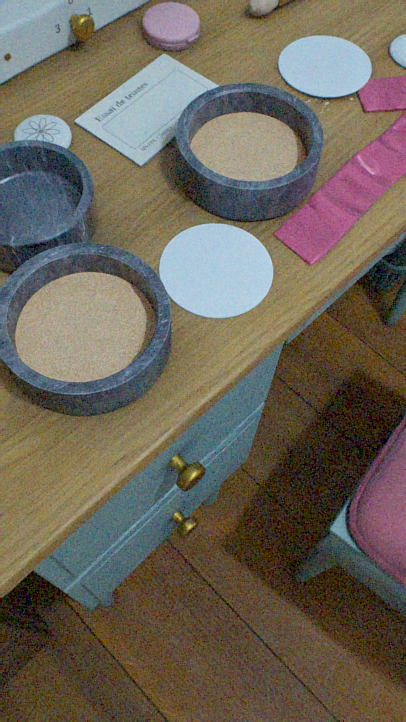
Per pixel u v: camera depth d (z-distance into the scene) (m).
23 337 0.449
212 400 0.459
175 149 0.563
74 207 0.512
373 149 0.571
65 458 0.427
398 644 1.090
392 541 0.711
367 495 0.743
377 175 0.559
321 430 1.265
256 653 1.072
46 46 0.595
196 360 0.467
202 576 1.125
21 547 0.399
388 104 0.599
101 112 0.575
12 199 0.512
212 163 0.533
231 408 0.601
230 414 0.616
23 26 0.562
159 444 0.437
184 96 0.590
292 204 0.525
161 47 0.620
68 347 0.447
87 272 0.477
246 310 0.487
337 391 1.307
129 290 0.471
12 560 0.395
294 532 1.169
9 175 0.521
